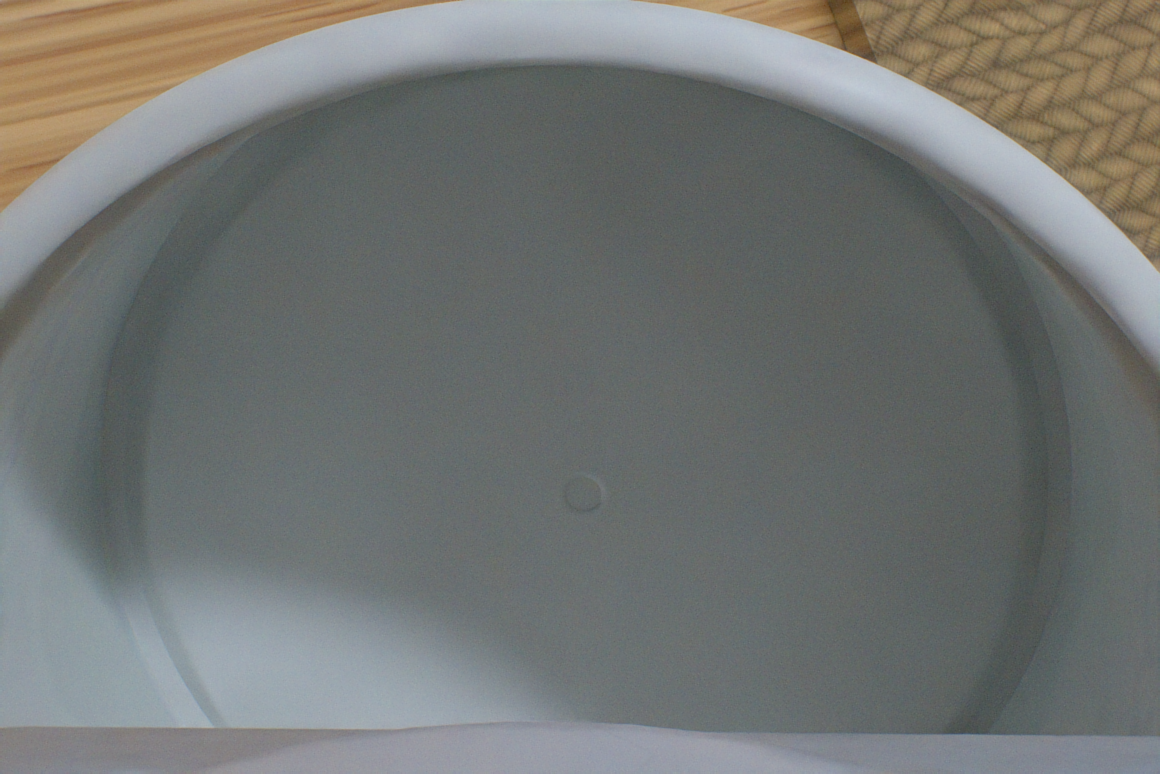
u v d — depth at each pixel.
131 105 0.351
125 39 0.353
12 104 0.341
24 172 0.340
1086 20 0.464
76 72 0.348
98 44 0.351
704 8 0.417
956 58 0.442
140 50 0.354
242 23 0.365
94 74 0.349
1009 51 0.450
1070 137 0.455
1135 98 0.467
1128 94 0.466
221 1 0.364
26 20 0.345
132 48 0.353
